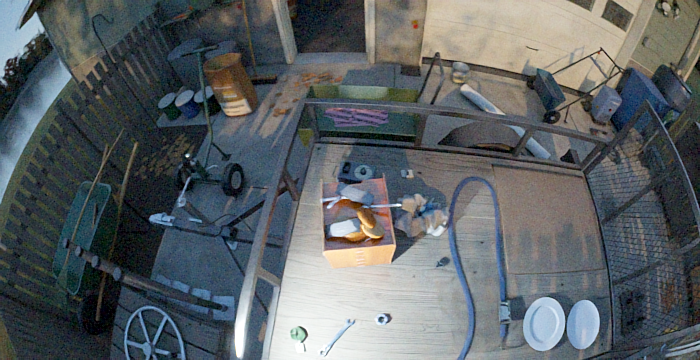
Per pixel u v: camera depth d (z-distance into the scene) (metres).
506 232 1.183
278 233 1.769
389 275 1.116
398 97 1.863
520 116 2.298
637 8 1.183
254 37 2.516
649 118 1.741
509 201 1.269
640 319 1.106
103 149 1.687
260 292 1.560
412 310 1.036
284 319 1.027
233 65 1.894
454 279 1.090
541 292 1.014
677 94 1.260
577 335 0.864
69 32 1.735
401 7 2.117
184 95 2.314
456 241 1.182
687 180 0.477
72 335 0.923
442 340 0.958
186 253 1.692
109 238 1.329
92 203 1.452
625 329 1.138
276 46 2.632
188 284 1.571
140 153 2.260
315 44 3.040
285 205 1.878
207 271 1.626
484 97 2.433
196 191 1.969
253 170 2.049
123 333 1.045
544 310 0.960
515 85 2.567
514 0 1.895
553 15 1.870
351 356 0.943
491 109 2.207
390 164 1.416
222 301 1.515
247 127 2.307
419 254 1.160
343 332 0.998
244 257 1.682
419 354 0.934
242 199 1.915
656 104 1.522
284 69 2.768
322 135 1.664
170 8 2.024
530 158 1.401
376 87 1.810
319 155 1.463
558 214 1.211
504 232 1.183
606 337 0.817
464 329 0.972
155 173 2.098
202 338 1.098
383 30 2.377
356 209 1.025
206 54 2.358
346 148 1.481
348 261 1.046
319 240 1.211
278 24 2.346
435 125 2.228
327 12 3.633
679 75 1.310
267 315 1.069
